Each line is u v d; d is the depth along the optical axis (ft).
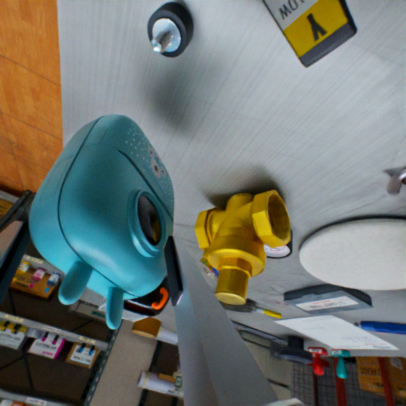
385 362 4.369
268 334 2.172
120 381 6.916
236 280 0.645
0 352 6.229
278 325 1.930
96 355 6.402
